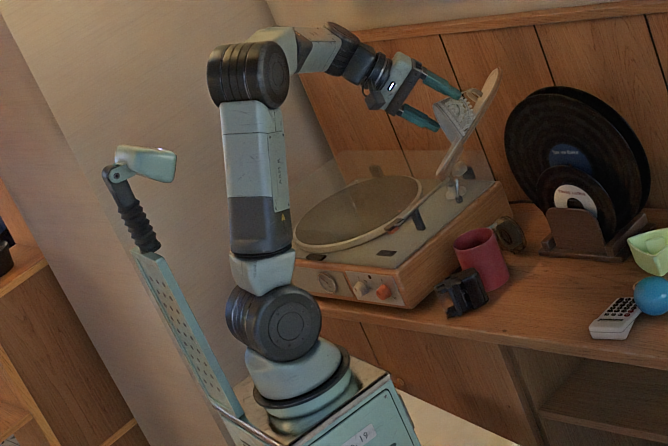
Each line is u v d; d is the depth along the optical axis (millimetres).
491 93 2103
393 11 2532
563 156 2196
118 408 3149
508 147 2285
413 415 2147
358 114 2773
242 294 1815
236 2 2758
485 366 2217
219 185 2751
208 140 2726
